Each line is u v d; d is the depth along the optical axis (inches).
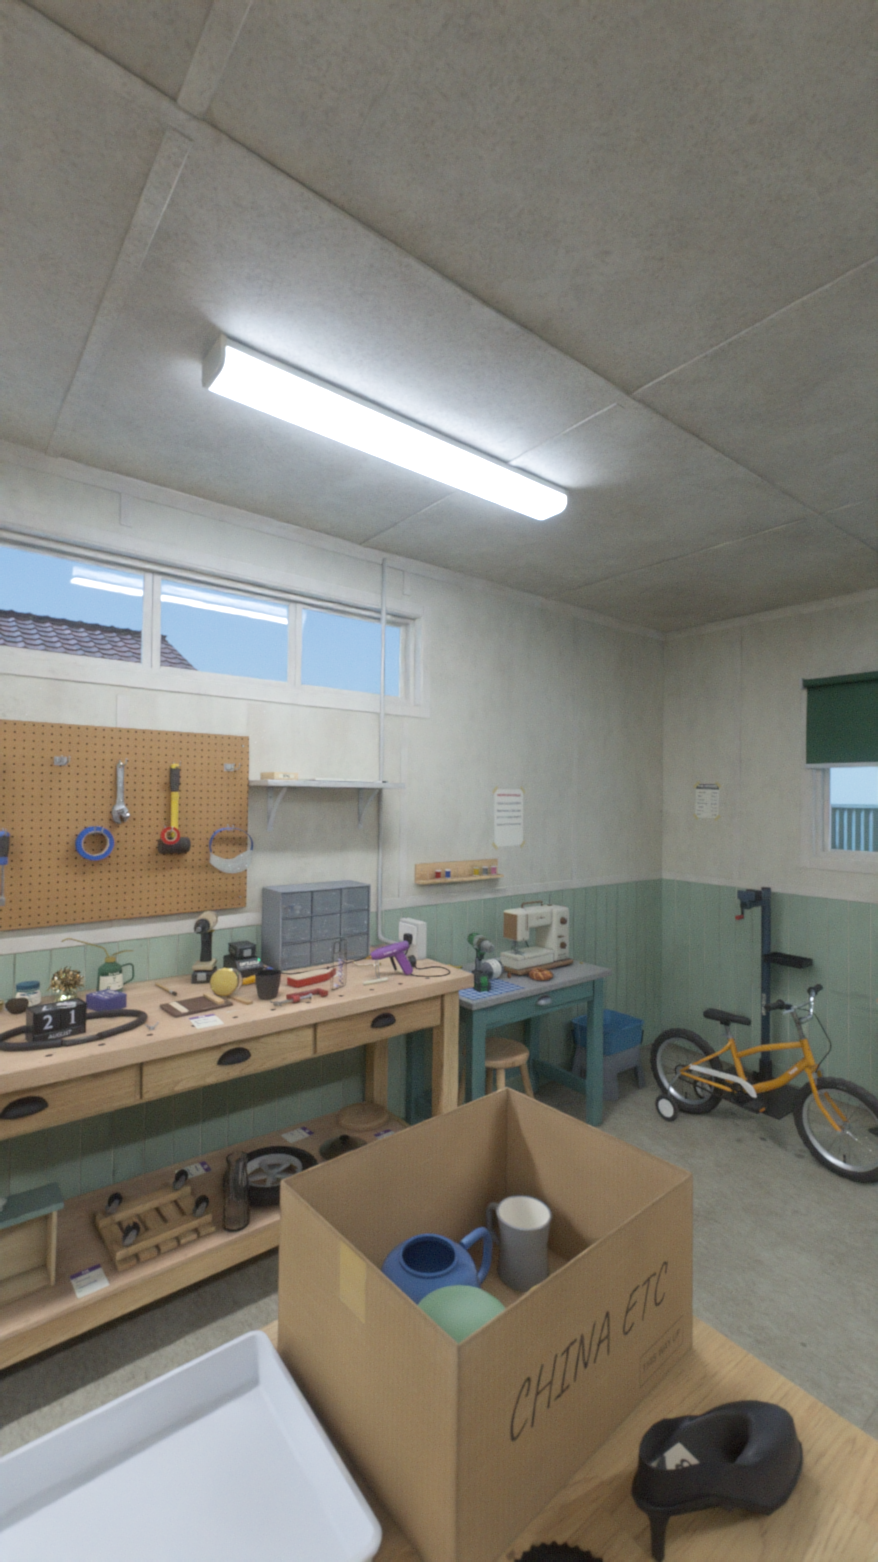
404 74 39.44
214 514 98.19
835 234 50.12
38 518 84.50
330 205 47.83
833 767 138.14
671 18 36.55
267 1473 27.25
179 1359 72.55
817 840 142.43
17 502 83.35
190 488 92.74
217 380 63.69
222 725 99.35
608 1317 29.05
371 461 84.48
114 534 89.98
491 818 133.39
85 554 89.61
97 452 83.38
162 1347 74.09
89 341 62.52
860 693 134.96
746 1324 78.44
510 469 84.52
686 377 66.99
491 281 54.88
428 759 123.49
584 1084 126.95
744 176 45.56
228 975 84.69
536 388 69.02
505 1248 37.87
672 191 46.70
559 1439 26.80
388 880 117.87
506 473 83.89
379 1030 90.14
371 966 101.38
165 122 42.47
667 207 47.94
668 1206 32.37
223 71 39.46
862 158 44.28
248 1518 25.59
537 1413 25.94
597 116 41.69
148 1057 69.64
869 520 100.51
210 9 36.43
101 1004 78.75
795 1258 89.79
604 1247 28.88
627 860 161.33
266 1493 26.49
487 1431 24.10
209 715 98.15
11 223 50.17
